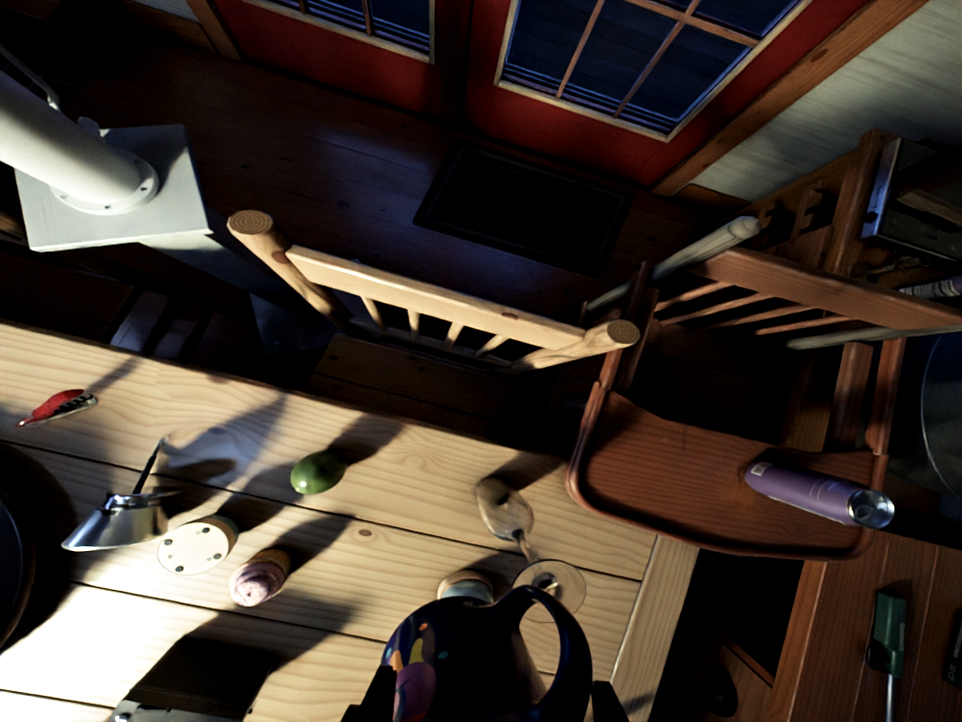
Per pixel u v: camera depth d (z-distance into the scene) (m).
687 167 1.239
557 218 1.347
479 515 0.445
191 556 0.358
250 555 0.408
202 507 0.409
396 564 0.425
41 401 0.404
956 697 0.551
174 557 0.356
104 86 1.215
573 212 1.359
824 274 0.404
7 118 0.300
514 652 0.150
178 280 1.156
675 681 0.717
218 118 1.248
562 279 1.323
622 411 0.457
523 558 0.444
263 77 1.289
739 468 0.466
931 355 0.594
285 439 0.429
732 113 1.014
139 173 0.429
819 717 0.521
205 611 0.395
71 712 0.368
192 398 0.423
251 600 0.355
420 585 0.425
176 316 1.140
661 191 1.395
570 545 0.453
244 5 1.071
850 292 0.419
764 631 0.706
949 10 0.691
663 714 0.953
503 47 0.989
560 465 0.466
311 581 0.412
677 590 0.462
